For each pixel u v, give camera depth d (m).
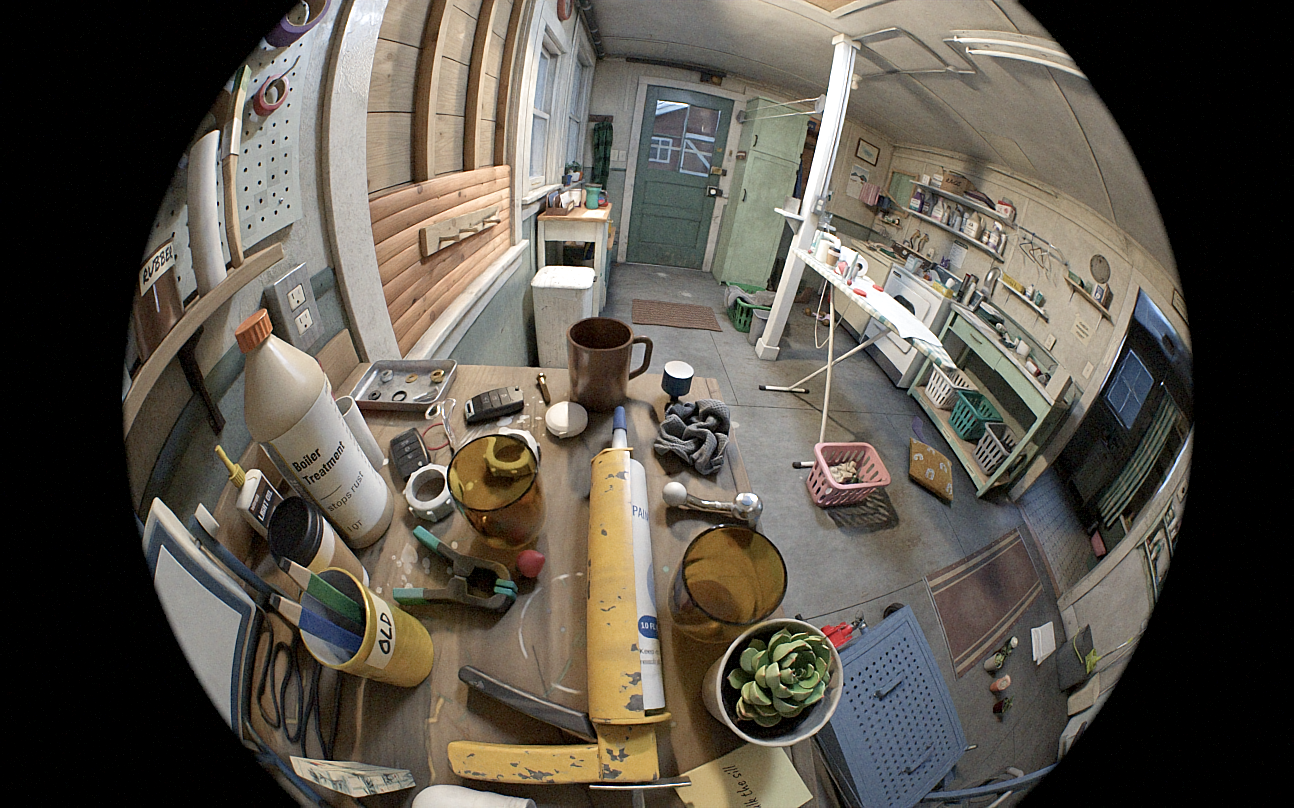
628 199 3.113
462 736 0.131
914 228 2.631
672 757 0.151
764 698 0.134
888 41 0.691
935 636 0.885
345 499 0.192
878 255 2.498
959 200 1.827
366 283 0.411
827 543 1.281
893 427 1.998
